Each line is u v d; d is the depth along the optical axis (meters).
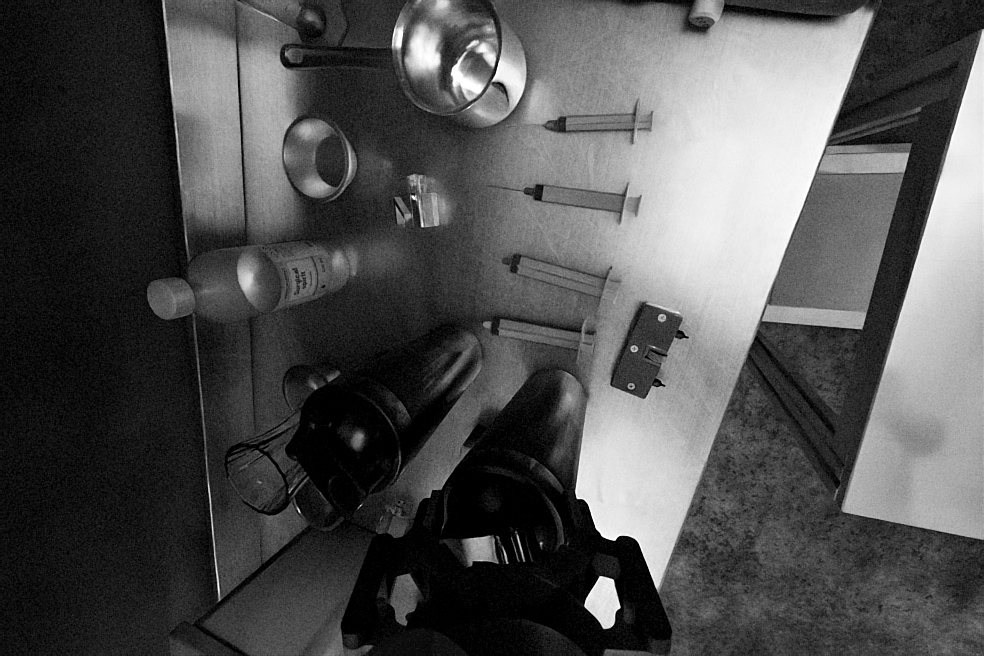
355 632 0.172
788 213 0.341
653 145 0.360
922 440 0.370
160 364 0.489
